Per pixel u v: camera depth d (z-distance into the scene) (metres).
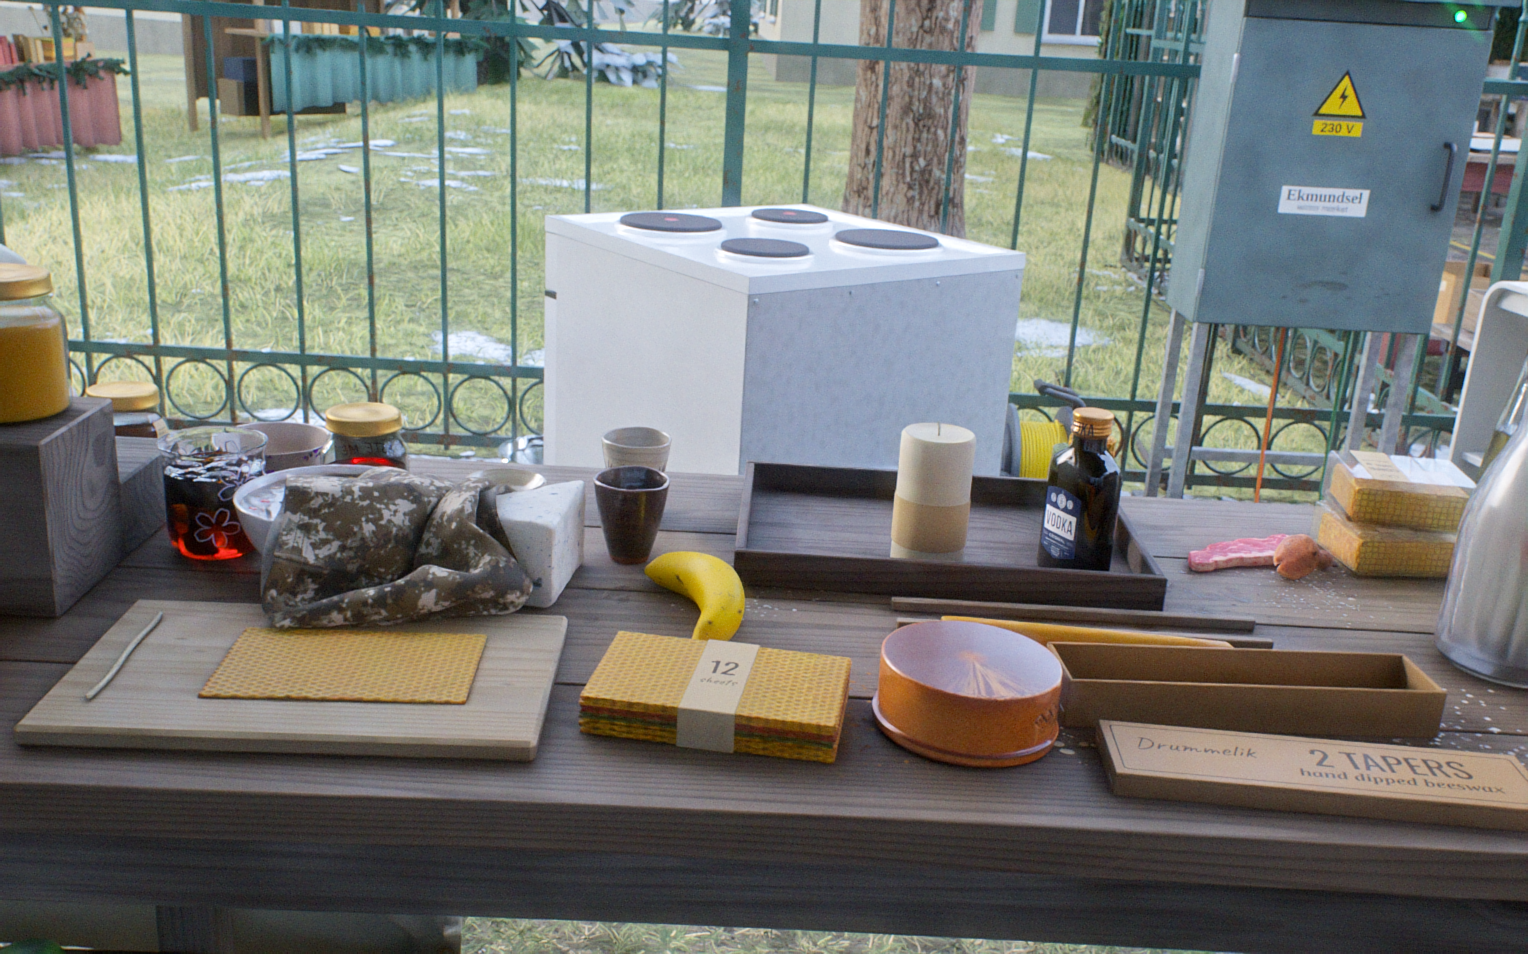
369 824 0.837
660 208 3.786
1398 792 0.876
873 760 0.902
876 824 0.841
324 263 6.345
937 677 0.906
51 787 0.827
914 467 1.156
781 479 1.369
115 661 0.940
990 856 0.848
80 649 0.985
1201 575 1.239
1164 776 0.876
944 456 1.145
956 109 3.715
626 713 0.904
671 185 9.357
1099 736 0.929
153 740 0.861
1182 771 0.883
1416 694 0.968
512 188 3.767
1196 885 0.903
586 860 0.893
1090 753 0.929
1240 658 1.015
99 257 6.156
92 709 0.880
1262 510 1.415
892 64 6.523
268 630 0.992
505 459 3.076
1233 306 3.483
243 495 1.109
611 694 0.907
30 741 0.859
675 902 0.904
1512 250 3.799
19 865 0.889
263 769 0.852
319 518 1.046
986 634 0.975
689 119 14.877
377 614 1.005
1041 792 0.879
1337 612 1.180
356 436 1.203
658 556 1.204
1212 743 0.920
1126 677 1.015
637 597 1.121
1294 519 1.395
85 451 1.053
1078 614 1.127
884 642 0.950
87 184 11.728
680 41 3.653
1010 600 1.153
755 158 11.752
